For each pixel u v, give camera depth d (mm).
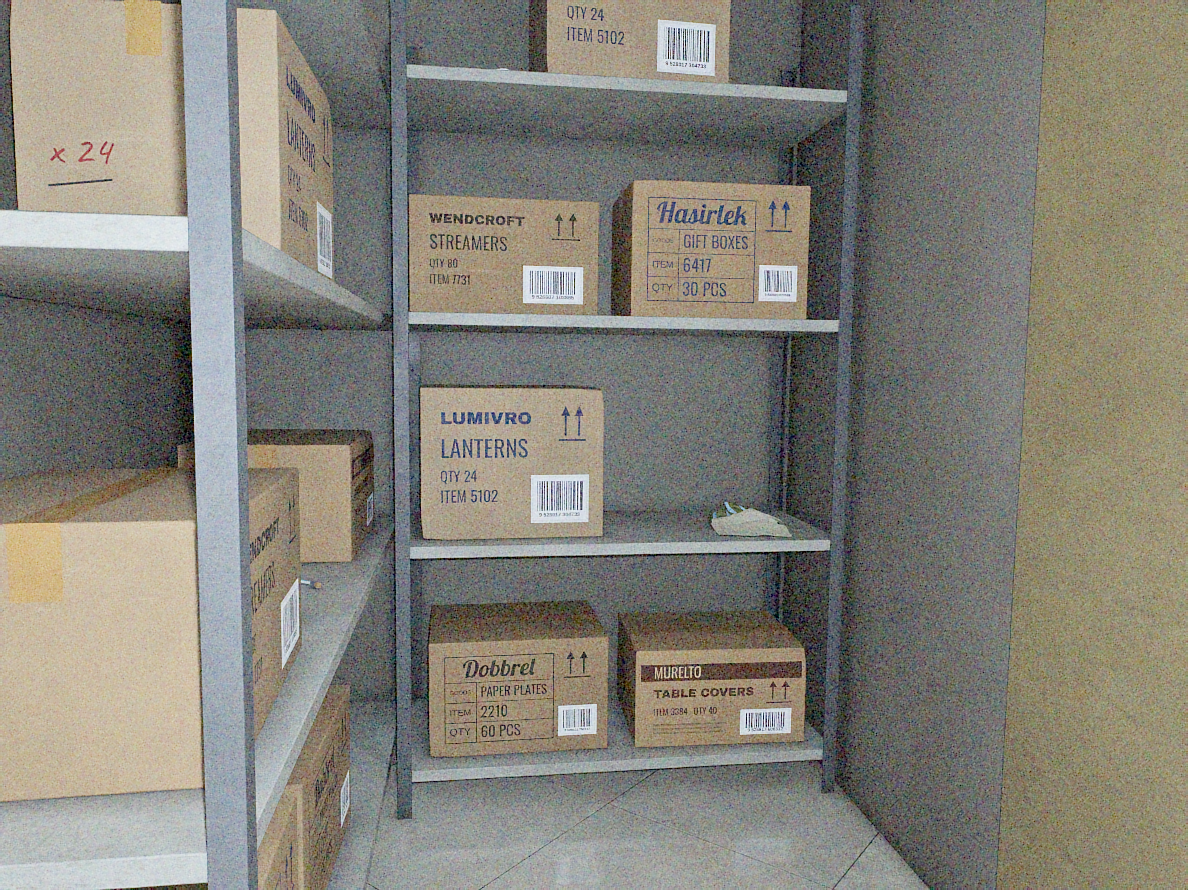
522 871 1936
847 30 2295
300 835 1458
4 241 713
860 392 2221
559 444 2206
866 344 2187
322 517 1910
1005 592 1620
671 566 2710
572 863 1969
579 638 2249
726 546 2210
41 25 1211
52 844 793
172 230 731
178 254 754
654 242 2183
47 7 1210
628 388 2639
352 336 2511
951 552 1801
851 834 2106
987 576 1676
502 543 2149
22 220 714
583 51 2106
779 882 1906
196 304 735
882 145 2101
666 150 2590
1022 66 1568
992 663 1660
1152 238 1270
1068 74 1448
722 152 2614
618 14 2113
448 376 2560
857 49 2136
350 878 1698
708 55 2165
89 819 837
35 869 762
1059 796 1472
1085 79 1408
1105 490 1364
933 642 1872
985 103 1681
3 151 1321
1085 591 1409
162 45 1232
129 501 984
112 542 860
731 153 2619
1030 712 1548
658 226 2180
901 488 2010
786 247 2226
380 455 2553
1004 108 1621
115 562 862
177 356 2104
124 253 752
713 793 2300
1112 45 1348
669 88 2084
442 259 2098
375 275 2504
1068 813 1450
